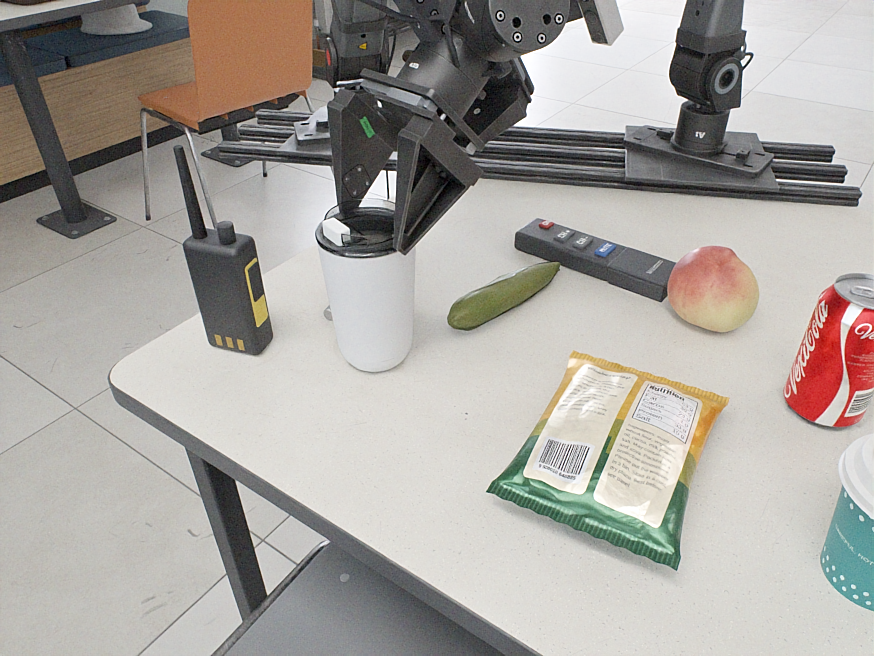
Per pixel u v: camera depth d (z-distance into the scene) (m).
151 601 1.269
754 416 0.587
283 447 0.564
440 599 0.462
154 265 2.215
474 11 0.481
